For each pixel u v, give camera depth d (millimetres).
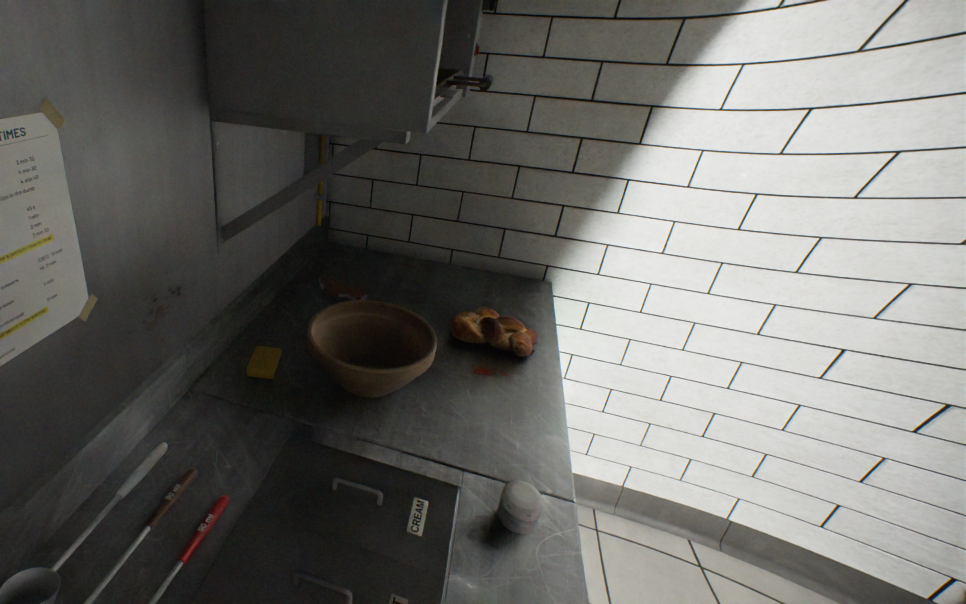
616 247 1559
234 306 1230
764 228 1415
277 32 848
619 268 1581
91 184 743
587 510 1943
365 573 744
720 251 1468
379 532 805
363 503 852
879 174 1320
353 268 1679
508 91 1483
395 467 924
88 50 690
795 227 1395
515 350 1235
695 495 1811
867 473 1616
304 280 1584
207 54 906
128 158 806
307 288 1537
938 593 1712
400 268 1696
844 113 1288
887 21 1229
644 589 1691
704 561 1804
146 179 857
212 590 711
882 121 1283
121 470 898
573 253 1609
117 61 744
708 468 1754
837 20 1236
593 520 1904
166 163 900
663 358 1649
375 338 1224
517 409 1092
